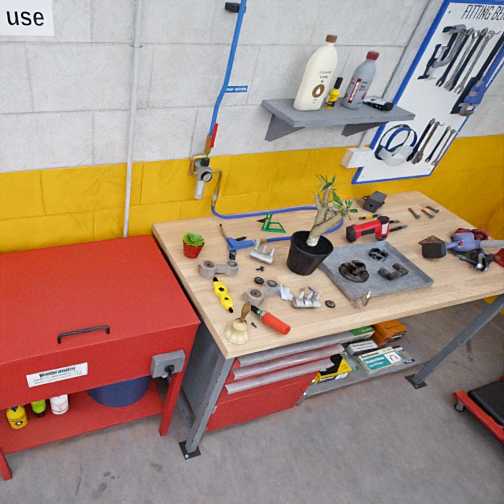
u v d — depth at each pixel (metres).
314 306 1.386
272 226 1.783
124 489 1.754
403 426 2.087
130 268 1.505
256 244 1.560
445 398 2.237
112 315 1.321
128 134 1.408
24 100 1.223
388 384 2.279
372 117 1.422
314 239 1.463
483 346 2.556
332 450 1.959
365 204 1.937
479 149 2.076
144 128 1.411
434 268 1.640
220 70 1.348
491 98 1.841
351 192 2.001
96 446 1.886
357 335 2.184
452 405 2.206
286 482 1.828
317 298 1.383
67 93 1.247
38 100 1.235
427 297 1.501
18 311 1.303
